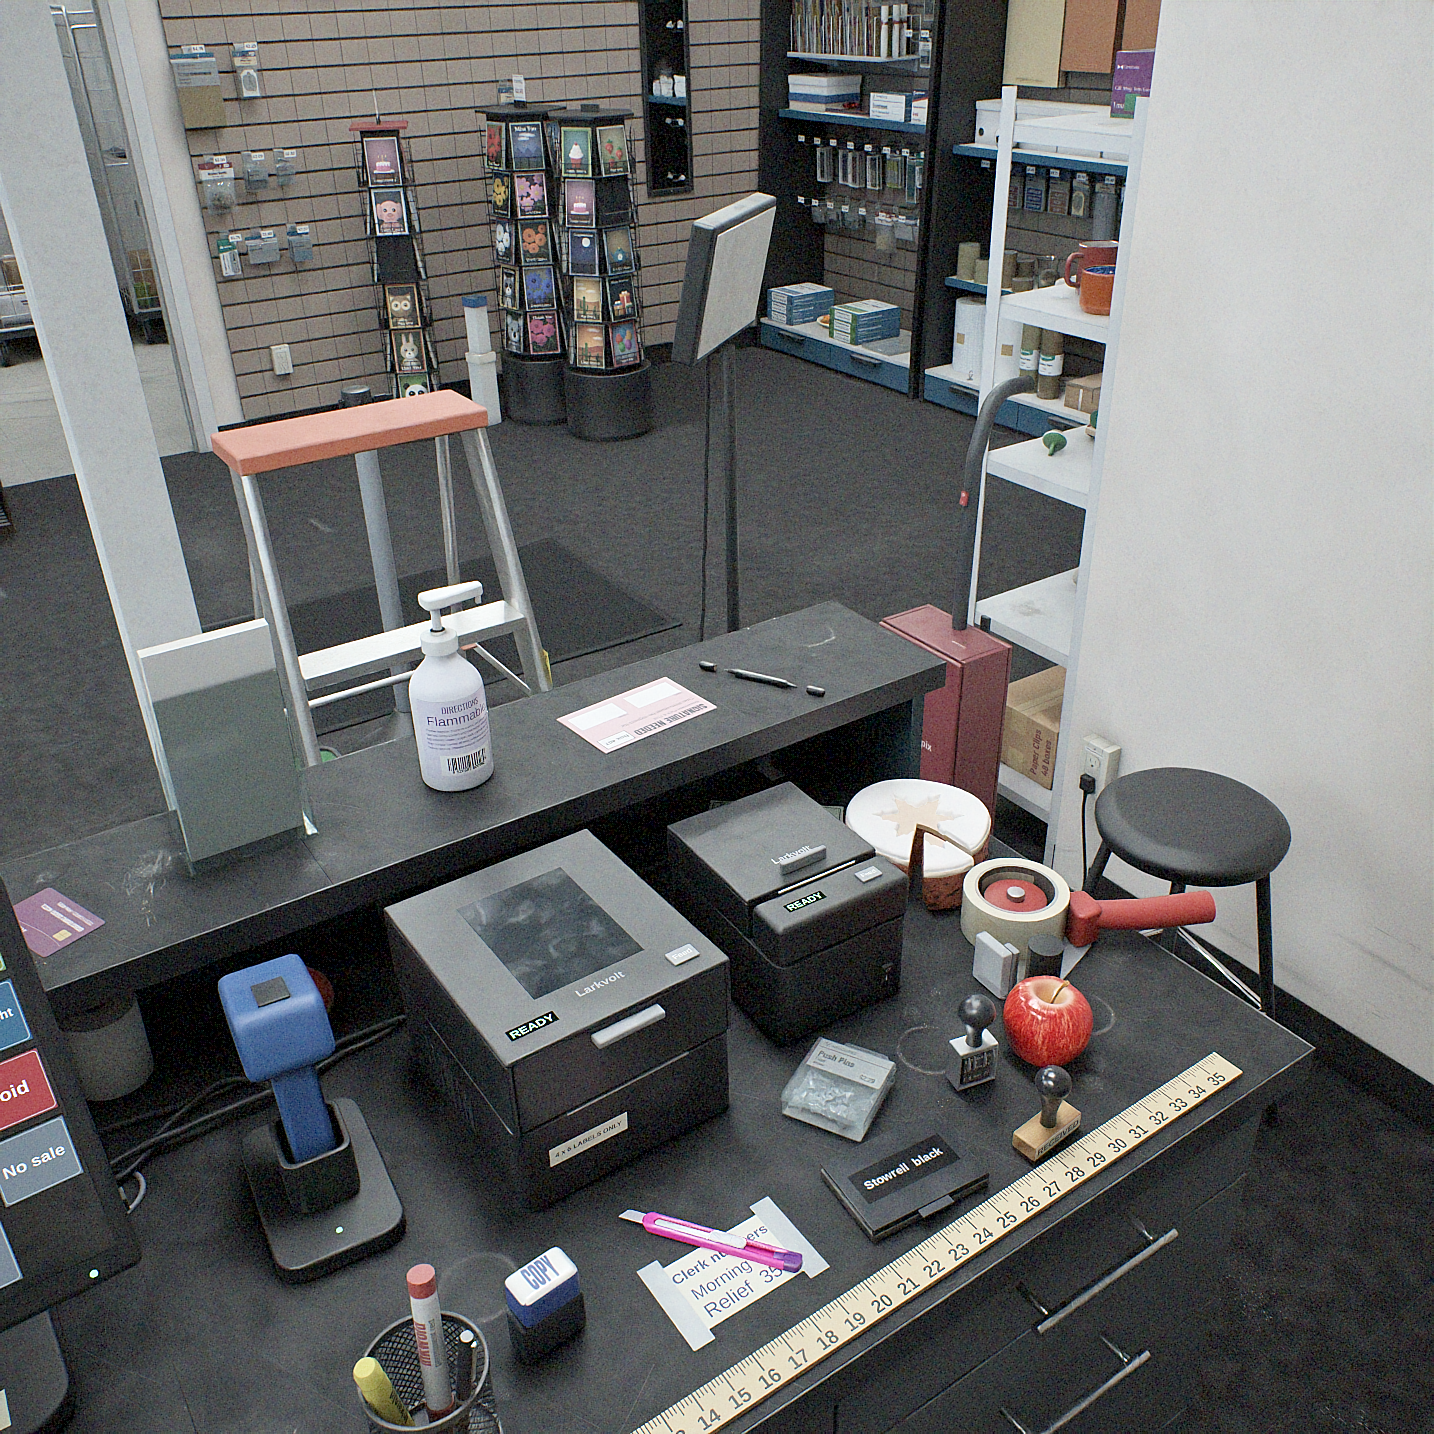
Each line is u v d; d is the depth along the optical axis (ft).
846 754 5.379
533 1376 3.029
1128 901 4.285
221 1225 3.413
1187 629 7.981
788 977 3.794
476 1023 3.253
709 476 17.609
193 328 18.186
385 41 18.051
